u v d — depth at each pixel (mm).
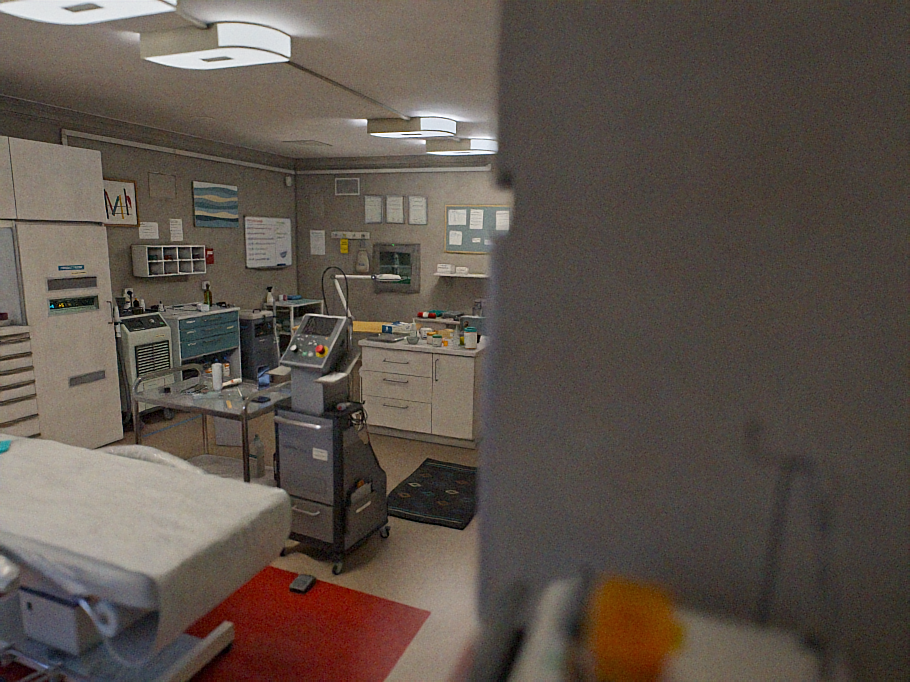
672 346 826
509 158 867
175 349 5139
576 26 804
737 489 825
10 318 3874
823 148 724
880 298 728
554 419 906
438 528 3319
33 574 1898
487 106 4068
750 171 757
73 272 4097
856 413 757
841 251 735
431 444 4645
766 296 773
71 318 4112
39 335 3914
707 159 772
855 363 748
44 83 3698
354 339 7349
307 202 7277
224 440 4508
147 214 5326
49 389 4009
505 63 849
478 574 1002
